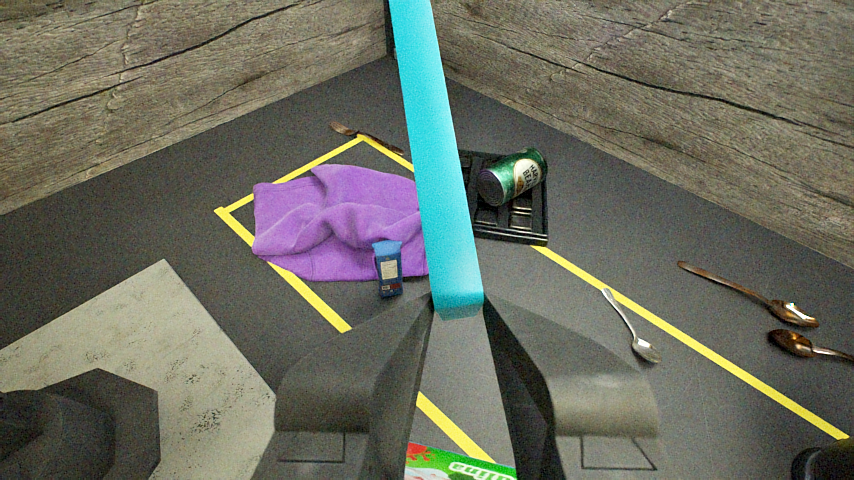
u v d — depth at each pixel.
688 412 0.459
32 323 0.496
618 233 0.647
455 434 0.432
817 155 0.567
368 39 0.971
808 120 0.551
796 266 0.617
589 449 0.064
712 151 0.661
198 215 0.632
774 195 0.636
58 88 0.582
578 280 0.580
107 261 0.565
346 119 0.835
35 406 0.348
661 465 0.061
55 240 0.586
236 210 0.643
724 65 0.580
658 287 0.578
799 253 0.636
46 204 0.633
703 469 0.420
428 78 0.151
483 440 0.429
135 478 0.376
